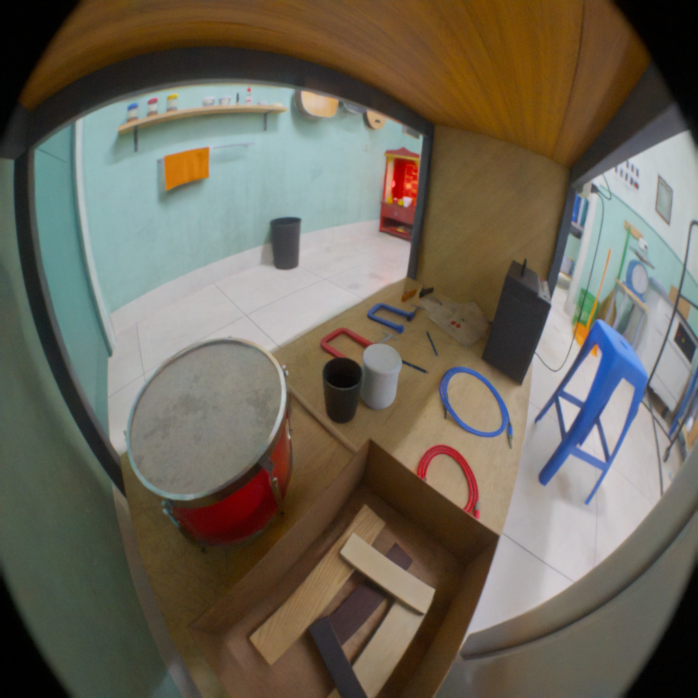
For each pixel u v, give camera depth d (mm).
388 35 247
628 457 588
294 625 236
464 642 304
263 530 339
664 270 670
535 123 360
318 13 195
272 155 1448
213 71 252
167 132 849
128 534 347
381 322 819
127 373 826
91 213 664
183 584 251
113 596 166
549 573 395
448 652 171
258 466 282
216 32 186
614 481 531
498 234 826
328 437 499
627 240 980
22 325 117
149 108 647
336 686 175
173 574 256
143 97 624
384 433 515
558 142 373
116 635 113
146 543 273
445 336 809
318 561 323
